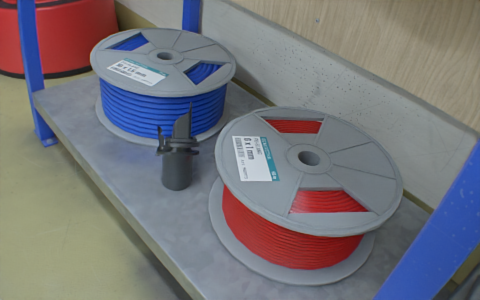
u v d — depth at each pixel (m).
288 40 0.774
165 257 0.508
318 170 0.504
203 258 0.503
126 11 1.196
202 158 0.656
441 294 0.650
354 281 0.508
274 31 0.792
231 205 0.517
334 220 0.439
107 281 0.593
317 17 0.659
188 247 0.512
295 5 0.683
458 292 0.593
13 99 0.920
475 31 0.476
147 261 0.633
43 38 0.941
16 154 0.775
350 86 0.708
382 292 0.244
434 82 0.552
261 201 0.446
